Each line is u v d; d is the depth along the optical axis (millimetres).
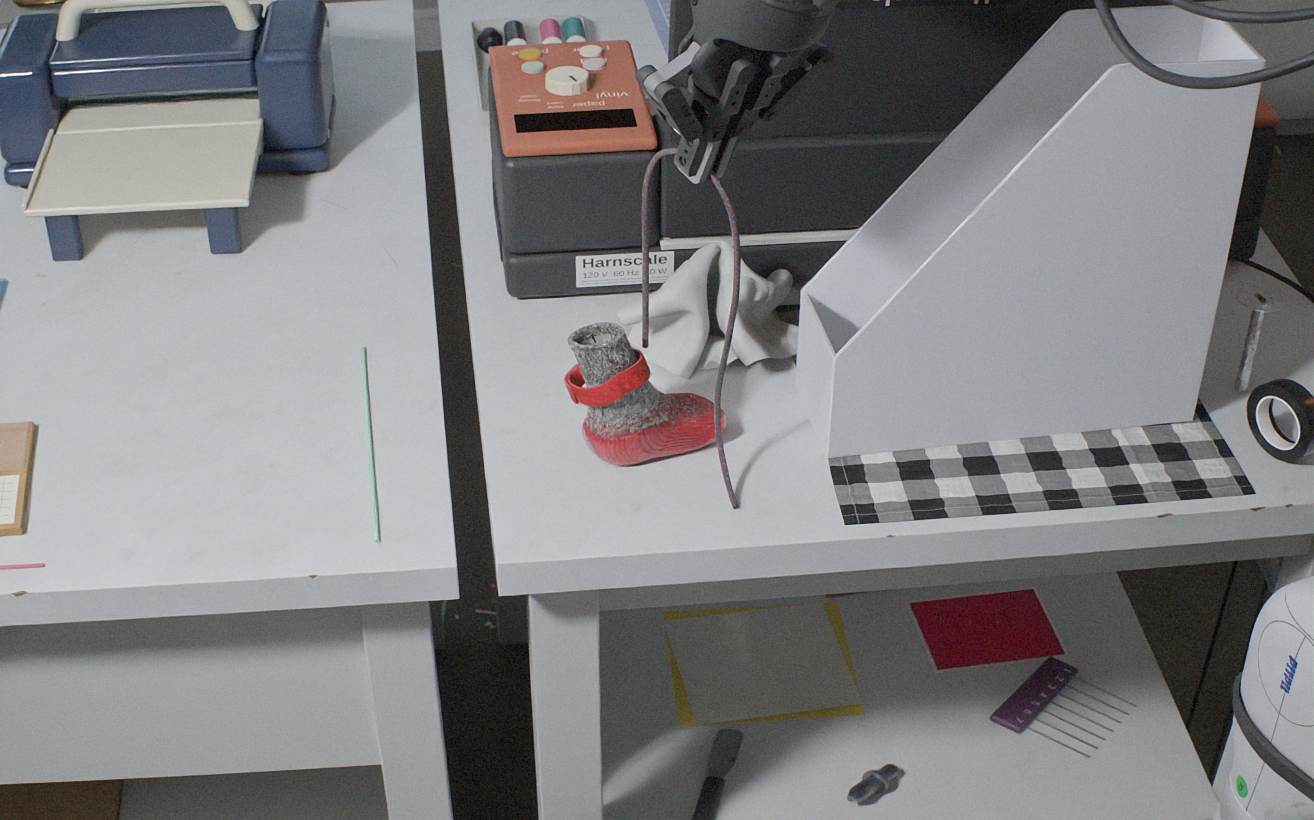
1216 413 1456
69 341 1527
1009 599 1882
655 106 1171
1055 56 1320
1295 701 974
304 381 1485
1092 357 1391
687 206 1521
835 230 1558
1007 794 1686
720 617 1864
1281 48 3414
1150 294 1362
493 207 1682
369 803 1678
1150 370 1407
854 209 1539
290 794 1685
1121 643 1834
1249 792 1037
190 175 1610
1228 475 1396
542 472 1400
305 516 1361
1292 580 1496
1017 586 1899
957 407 1400
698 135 1180
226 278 1597
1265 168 1553
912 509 1366
